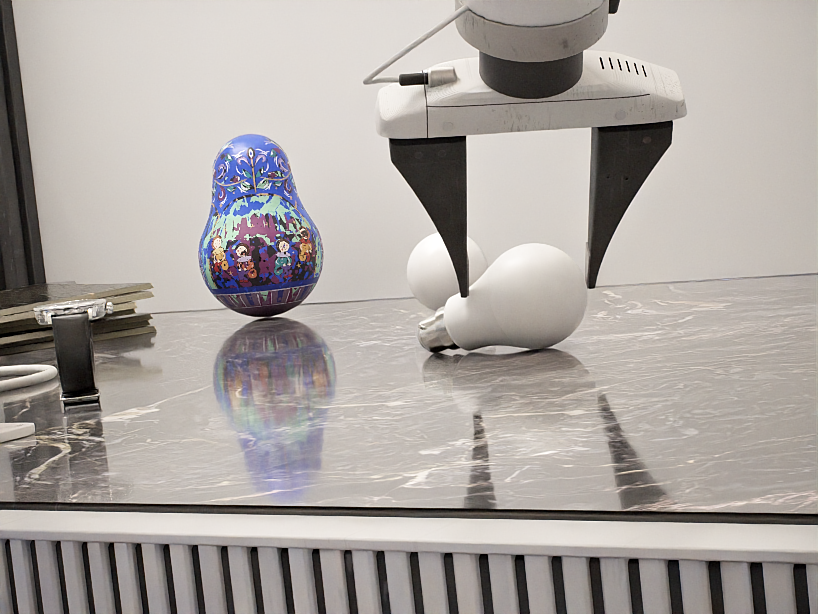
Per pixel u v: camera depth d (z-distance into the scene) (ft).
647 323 3.621
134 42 5.406
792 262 4.394
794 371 2.689
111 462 2.506
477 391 2.848
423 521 1.910
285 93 5.135
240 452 2.471
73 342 3.183
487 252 4.847
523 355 3.285
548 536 1.770
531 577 1.758
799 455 2.005
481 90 3.035
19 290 5.101
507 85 3.002
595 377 2.866
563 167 4.694
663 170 4.545
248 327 4.582
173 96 5.352
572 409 2.542
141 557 2.040
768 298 3.876
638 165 3.169
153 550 2.016
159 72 5.369
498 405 2.663
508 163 4.779
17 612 2.157
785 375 2.657
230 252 4.694
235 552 1.953
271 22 5.130
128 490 2.253
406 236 4.978
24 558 2.127
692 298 4.068
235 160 4.735
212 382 3.389
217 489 2.190
